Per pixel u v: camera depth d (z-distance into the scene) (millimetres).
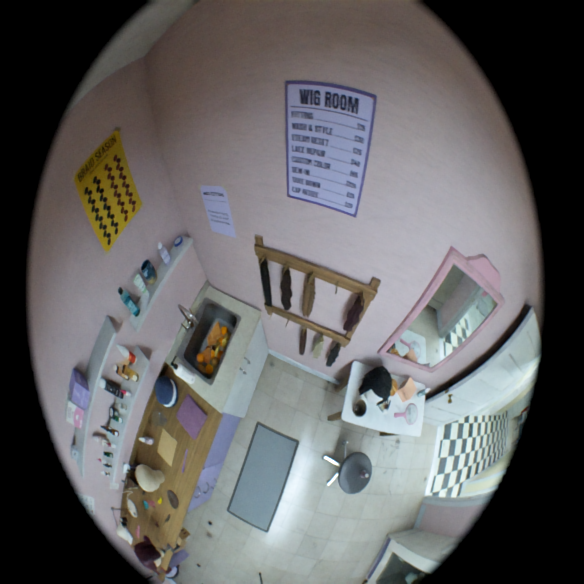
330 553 803
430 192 381
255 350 1573
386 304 809
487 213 233
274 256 899
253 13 187
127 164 511
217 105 478
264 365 2080
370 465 1040
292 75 348
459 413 923
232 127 538
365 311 892
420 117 257
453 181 297
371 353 1181
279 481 1383
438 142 264
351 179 507
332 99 357
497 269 277
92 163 272
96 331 499
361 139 403
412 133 307
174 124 568
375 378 1001
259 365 1812
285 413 1788
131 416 761
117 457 421
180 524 513
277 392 1913
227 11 168
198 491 911
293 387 1938
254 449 1572
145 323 918
